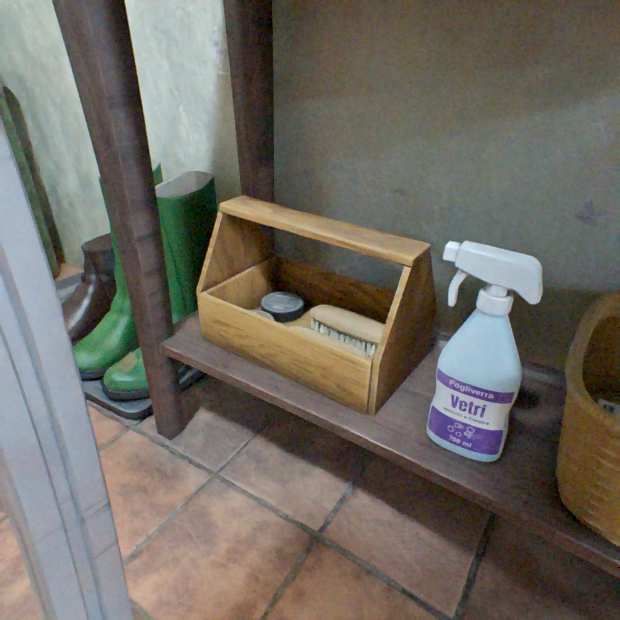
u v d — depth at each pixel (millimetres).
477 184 748
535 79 660
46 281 234
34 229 223
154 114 1046
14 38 1178
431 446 614
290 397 684
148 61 996
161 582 682
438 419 597
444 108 731
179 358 778
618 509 490
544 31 638
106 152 642
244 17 760
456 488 575
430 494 803
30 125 1286
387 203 839
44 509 280
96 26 570
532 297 491
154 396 852
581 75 636
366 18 741
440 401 588
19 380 244
